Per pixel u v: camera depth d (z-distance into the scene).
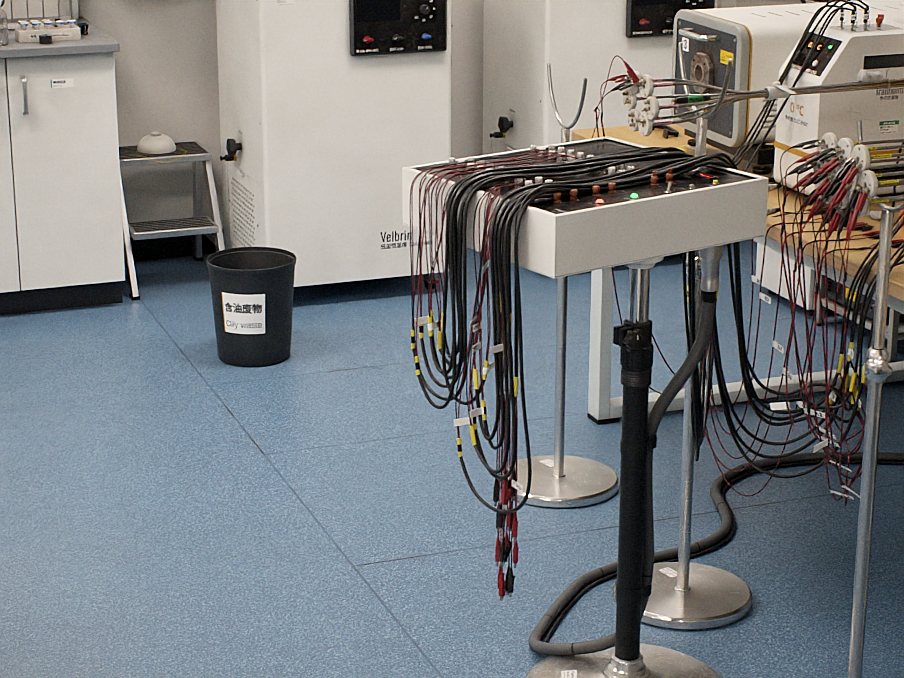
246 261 5.864
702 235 3.561
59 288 6.270
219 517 4.666
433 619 4.144
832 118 4.294
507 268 3.419
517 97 6.643
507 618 4.149
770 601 4.231
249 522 4.637
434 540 4.539
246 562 4.419
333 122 6.151
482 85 7.120
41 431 5.220
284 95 6.070
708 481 4.890
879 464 5.003
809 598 4.246
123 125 6.698
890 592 4.275
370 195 6.264
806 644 4.036
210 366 5.740
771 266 6.369
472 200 3.536
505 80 6.728
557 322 4.725
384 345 5.934
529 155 3.735
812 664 3.951
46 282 6.177
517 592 4.272
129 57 6.639
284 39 6.019
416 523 4.634
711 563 4.419
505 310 3.479
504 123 6.675
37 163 6.061
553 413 5.362
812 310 6.234
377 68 6.151
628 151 3.755
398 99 6.205
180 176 6.819
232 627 4.106
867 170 3.195
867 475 3.445
